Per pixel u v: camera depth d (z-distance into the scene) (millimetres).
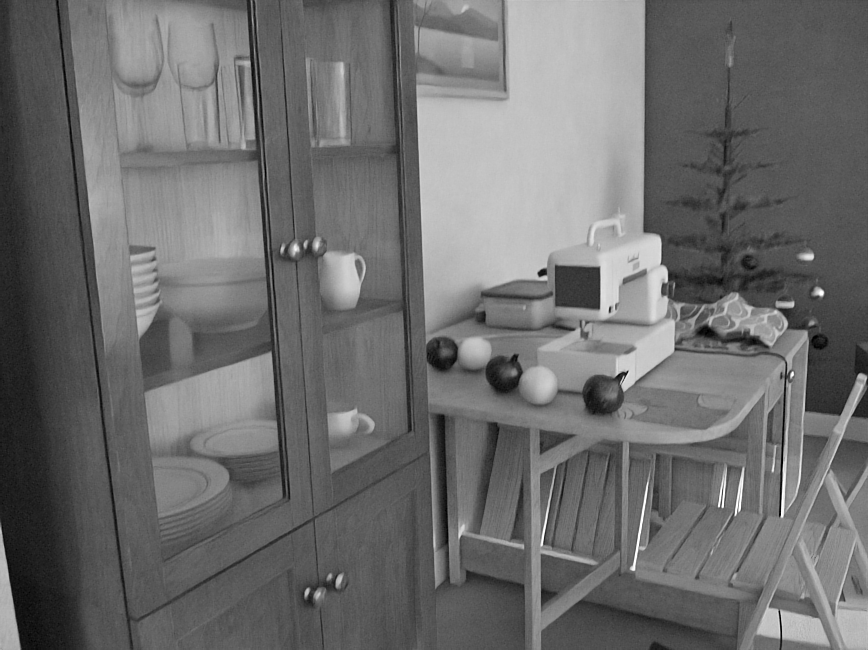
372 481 1531
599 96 3301
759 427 1948
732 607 2072
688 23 3589
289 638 1378
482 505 2625
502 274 2722
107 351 1031
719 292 3024
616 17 3393
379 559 1571
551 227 3012
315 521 1400
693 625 2136
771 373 1821
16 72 1016
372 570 1554
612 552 2155
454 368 1964
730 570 1608
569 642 2183
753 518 1825
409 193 1560
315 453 1387
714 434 1500
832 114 3366
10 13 1002
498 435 2596
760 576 1580
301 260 1322
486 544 2423
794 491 2302
